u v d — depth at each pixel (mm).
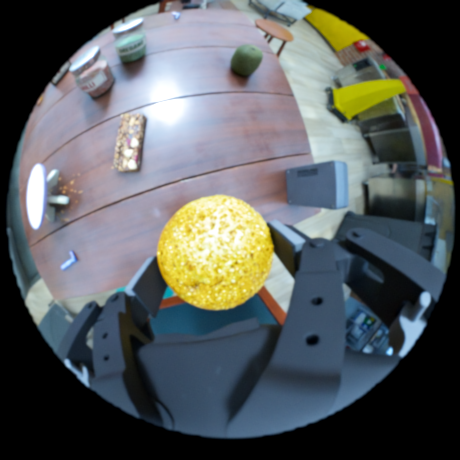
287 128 249
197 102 194
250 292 73
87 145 150
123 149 159
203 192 220
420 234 547
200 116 200
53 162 125
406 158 1004
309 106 1122
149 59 148
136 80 153
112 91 143
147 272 72
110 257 186
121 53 101
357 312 2492
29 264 123
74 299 698
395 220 855
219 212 69
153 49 143
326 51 1139
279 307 336
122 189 182
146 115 174
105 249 182
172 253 67
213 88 197
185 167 206
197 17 136
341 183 163
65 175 141
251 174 239
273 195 258
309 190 209
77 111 125
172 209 209
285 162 257
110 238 184
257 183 245
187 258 65
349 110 1058
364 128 1507
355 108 984
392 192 1100
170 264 68
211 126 208
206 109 201
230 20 161
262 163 243
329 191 173
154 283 74
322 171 178
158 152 191
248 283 68
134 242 197
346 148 1361
